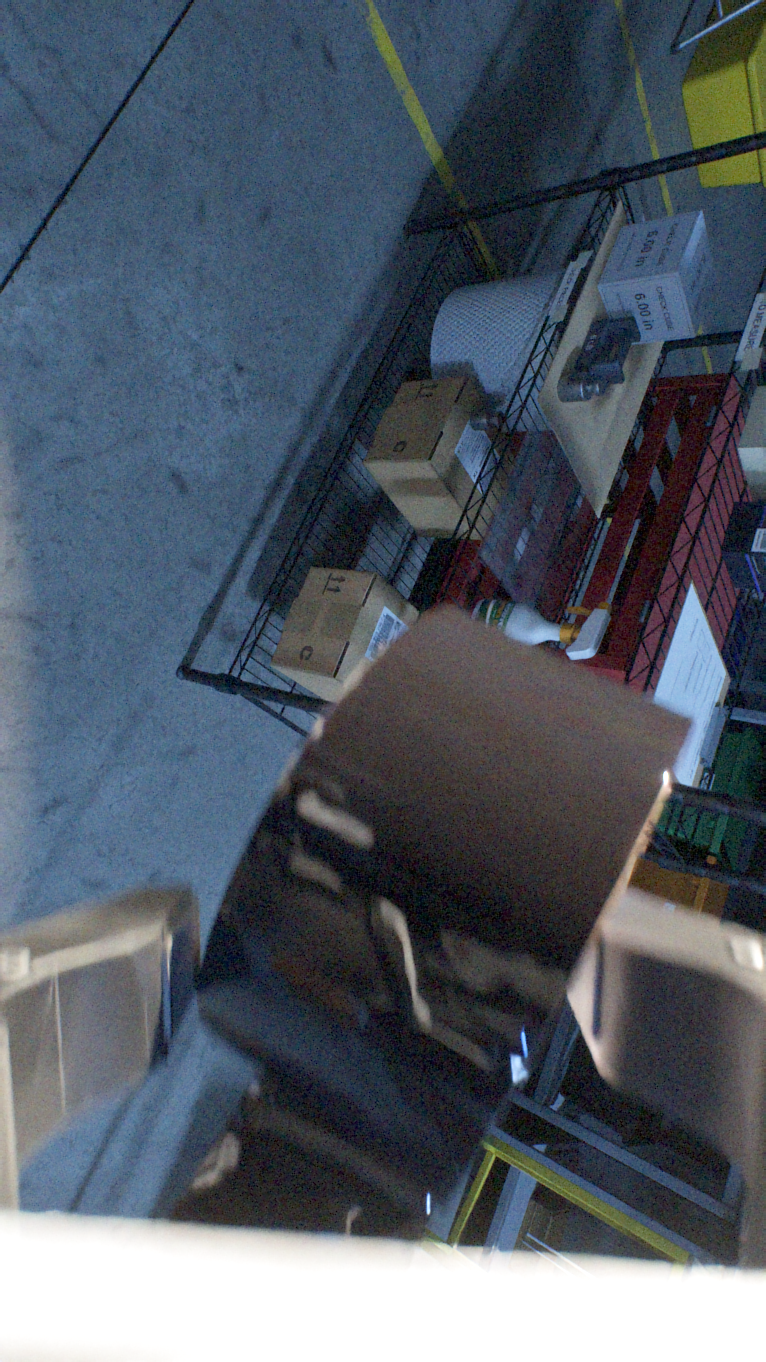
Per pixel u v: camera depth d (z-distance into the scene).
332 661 1.363
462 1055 0.102
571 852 0.104
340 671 1.358
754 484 1.186
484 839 0.107
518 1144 2.822
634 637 1.634
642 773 0.112
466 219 1.676
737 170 2.951
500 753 0.113
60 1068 0.099
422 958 0.104
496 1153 2.722
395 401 1.590
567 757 0.113
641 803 0.108
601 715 0.121
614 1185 3.225
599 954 0.110
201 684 1.456
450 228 1.708
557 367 1.387
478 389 1.640
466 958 0.102
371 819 0.110
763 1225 0.062
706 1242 2.991
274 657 1.446
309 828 0.112
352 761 0.114
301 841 0.112
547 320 1.395
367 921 0.107
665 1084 0.103
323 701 1.256
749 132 2.809
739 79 2.670
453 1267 2.256
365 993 0.107
